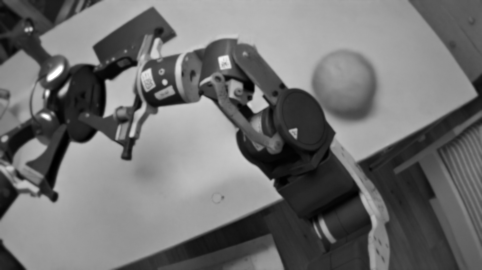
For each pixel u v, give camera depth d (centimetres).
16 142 29.8
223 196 54.6
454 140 98.3
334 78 53.6
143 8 70.4
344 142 58.9
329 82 54.3
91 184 55.7
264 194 55.6
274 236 131.2
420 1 126.2
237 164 57.4
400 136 59.5
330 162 28.7
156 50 33.2
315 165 28.2
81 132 37.9
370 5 71.3
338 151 29.9
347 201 32.6
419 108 61.7
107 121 30.4
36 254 50.3
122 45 63.9
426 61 66.0
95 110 40.7
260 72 27.2
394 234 131.0
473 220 94.5
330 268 23.3
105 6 71.5
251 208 54.8
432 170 109.3
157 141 58.7
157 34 34.4
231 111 25.6
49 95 31.8
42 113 29.9
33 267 49.2
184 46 65.9
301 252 129.0
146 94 29.7
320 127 29.4
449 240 121.6
